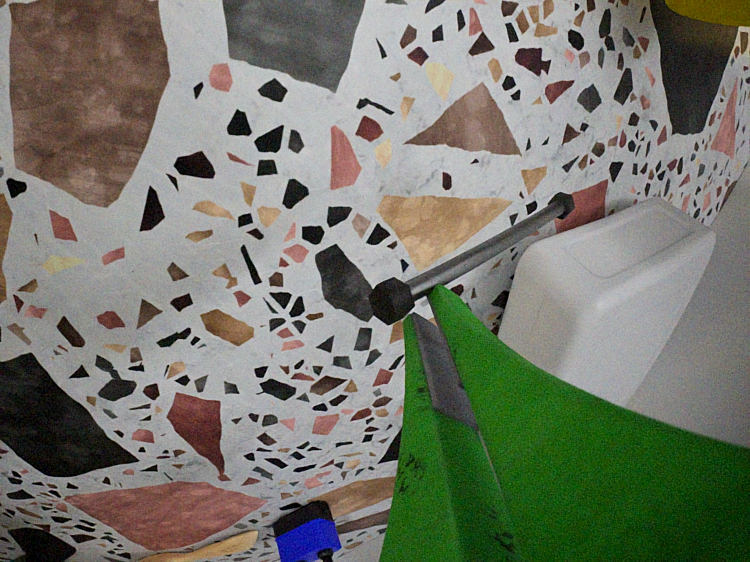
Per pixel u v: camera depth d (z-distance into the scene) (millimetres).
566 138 231
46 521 260
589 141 237
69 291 195
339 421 270
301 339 234
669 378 277
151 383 224
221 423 247
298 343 235
